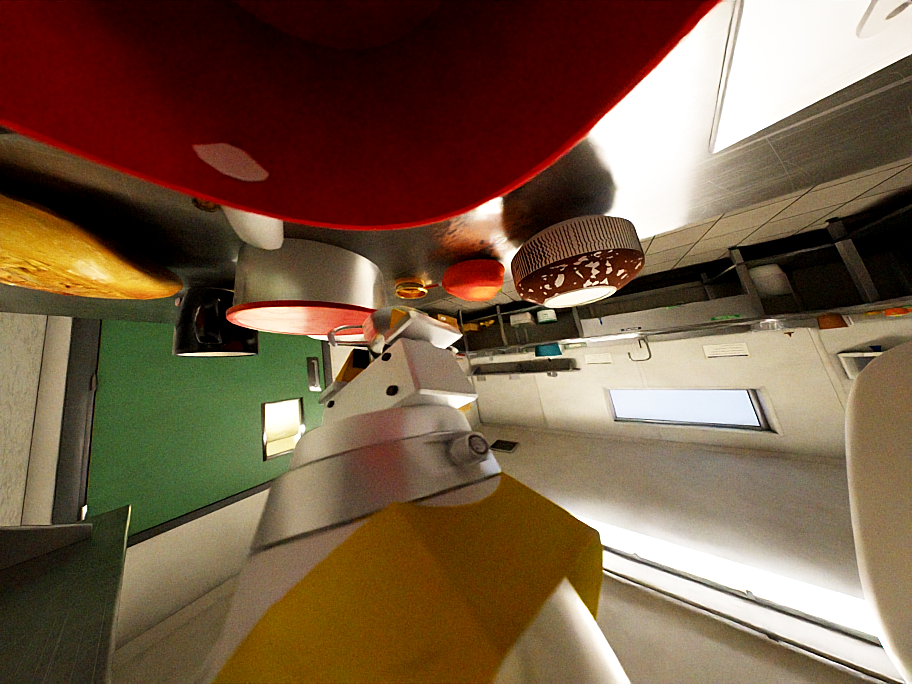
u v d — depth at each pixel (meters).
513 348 2.652
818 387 1.745
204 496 1.067
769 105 0.121
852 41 0.097
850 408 0.108
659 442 2.258
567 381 2.785
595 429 2.598
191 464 1.057
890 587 0.094
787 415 1.825
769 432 1.885
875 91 0.123
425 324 0.101
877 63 0.106
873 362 0.105
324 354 1.694
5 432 0.630
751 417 2.003
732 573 0.889
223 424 1.174
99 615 0.172
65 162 0.126
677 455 1.996
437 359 0.097
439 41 0.054
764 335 1.905
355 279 0.318
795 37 0.094
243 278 0.287
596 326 2.073
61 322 0.872
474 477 0.058
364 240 0.225
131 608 0.857
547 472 1.882
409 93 0.057
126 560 0.870
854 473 0.105
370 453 0.055
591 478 1.740
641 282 2.309
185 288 0.303
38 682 0.135
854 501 0.105
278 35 0.055
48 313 0.354
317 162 0.054
